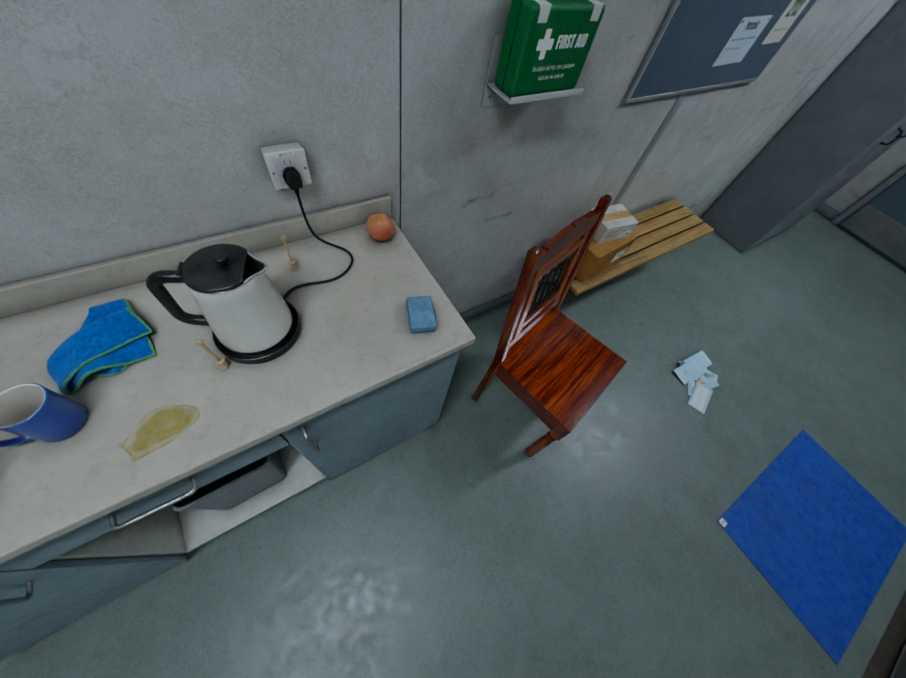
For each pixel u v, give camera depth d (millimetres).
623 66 1107
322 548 1310
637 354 2038
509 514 1472
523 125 1080
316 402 725
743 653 1333
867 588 1527
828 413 2018
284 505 1366
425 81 813
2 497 565
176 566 1219
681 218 2096
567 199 1561
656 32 1069
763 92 1750
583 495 1560
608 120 1278
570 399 1296
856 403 2091
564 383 1329
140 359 712
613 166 1547
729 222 2729
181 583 1197
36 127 548
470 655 1211
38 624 907
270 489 1286
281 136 743
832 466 1830
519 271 1882
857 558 1591
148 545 991
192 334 764
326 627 1193
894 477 1854
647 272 2446
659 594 1397
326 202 926
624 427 1772
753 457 1791
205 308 619
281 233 910
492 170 1163
